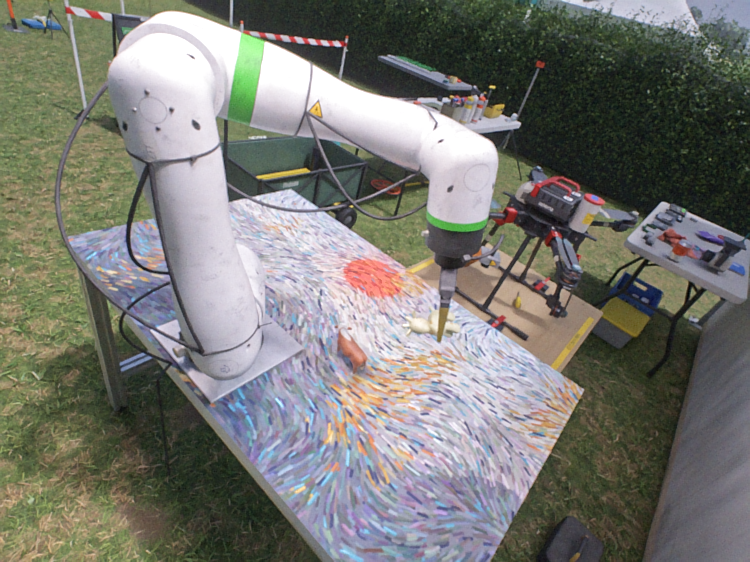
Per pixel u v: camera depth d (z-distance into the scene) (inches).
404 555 27.48
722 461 60.95
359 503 29.46
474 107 137.36
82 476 54.16
